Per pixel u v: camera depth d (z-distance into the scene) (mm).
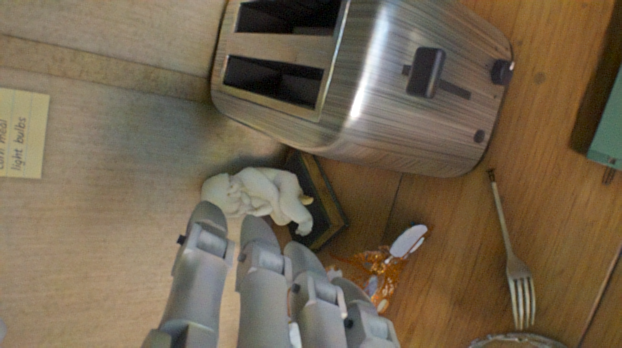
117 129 477
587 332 299
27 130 412
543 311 328
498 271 363
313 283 124
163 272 577
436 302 412
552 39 336
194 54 508
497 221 367
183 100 518
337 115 272
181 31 488
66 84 426
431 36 275
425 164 333
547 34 340
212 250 111
